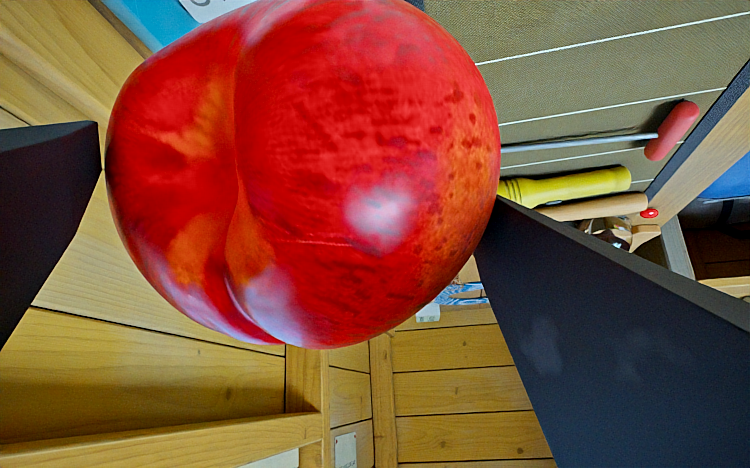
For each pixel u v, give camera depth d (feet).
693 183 2.106
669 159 1.845
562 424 0.247
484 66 1.262
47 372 1.162
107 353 1.365
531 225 0.273
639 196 2.093
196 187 0.260
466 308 4.893
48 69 0.880
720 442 0.176
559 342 0.251
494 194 0.271
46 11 0.882
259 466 2.027
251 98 0.208
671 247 3.263
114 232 1.452
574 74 1.314
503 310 0.294
